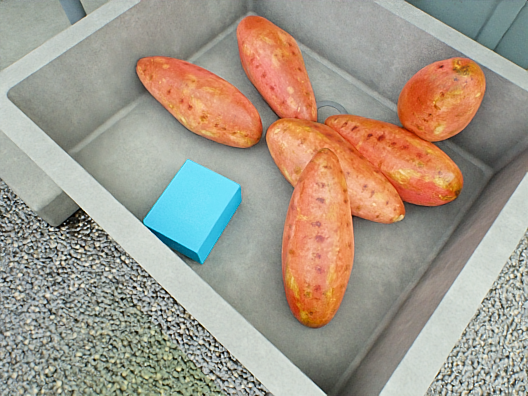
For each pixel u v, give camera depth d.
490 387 0.763
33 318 0.792
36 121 0.494
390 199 0.472
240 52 0.600
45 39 0.968
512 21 0.483
